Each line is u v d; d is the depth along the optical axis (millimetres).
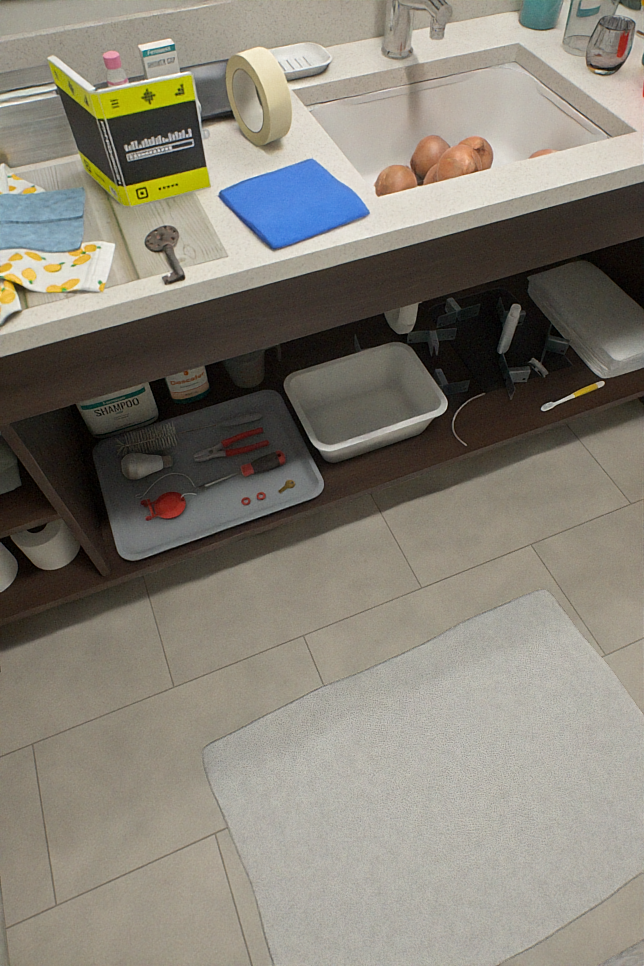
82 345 783
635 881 1135
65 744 1273
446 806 1201
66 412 1416
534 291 1678
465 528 1543
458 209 823
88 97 720
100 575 1261
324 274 844
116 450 1430
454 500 1588
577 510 1569
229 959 1078
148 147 778
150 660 1367
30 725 1294
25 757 1260
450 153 1001
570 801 1204
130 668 1358
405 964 1067
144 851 1168
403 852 1160
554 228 948
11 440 886
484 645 1374
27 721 1298
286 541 1527
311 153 901
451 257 912
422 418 1350
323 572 1481
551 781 1224
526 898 1118
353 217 804
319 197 815
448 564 1489
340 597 1445
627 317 1569
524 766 1239
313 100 1035
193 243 786
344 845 1167
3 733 1286
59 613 1429
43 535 1198
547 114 1084
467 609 1426
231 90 890
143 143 772
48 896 1130
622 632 1394
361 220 811
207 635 1397
